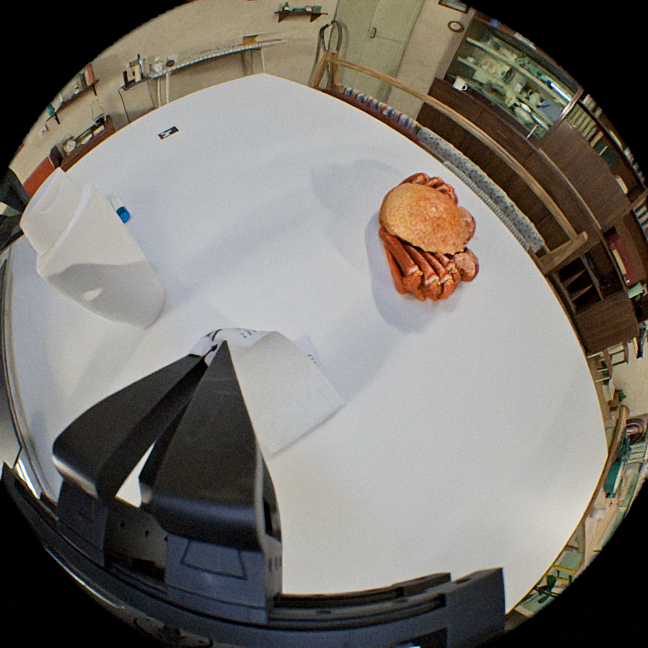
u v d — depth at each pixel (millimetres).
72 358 178
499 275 286
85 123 595
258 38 872
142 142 285
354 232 265
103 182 250
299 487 186
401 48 1153
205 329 214
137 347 198
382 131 351
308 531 174
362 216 274
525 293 288
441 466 206
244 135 302
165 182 258
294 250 248
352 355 226
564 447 228
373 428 210
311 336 226
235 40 795
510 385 241
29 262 189
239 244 243
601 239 862
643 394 831
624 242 771
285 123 323
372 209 280
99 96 494
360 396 216
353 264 253
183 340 208
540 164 1007
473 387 234
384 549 174
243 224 250
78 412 164
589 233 950
